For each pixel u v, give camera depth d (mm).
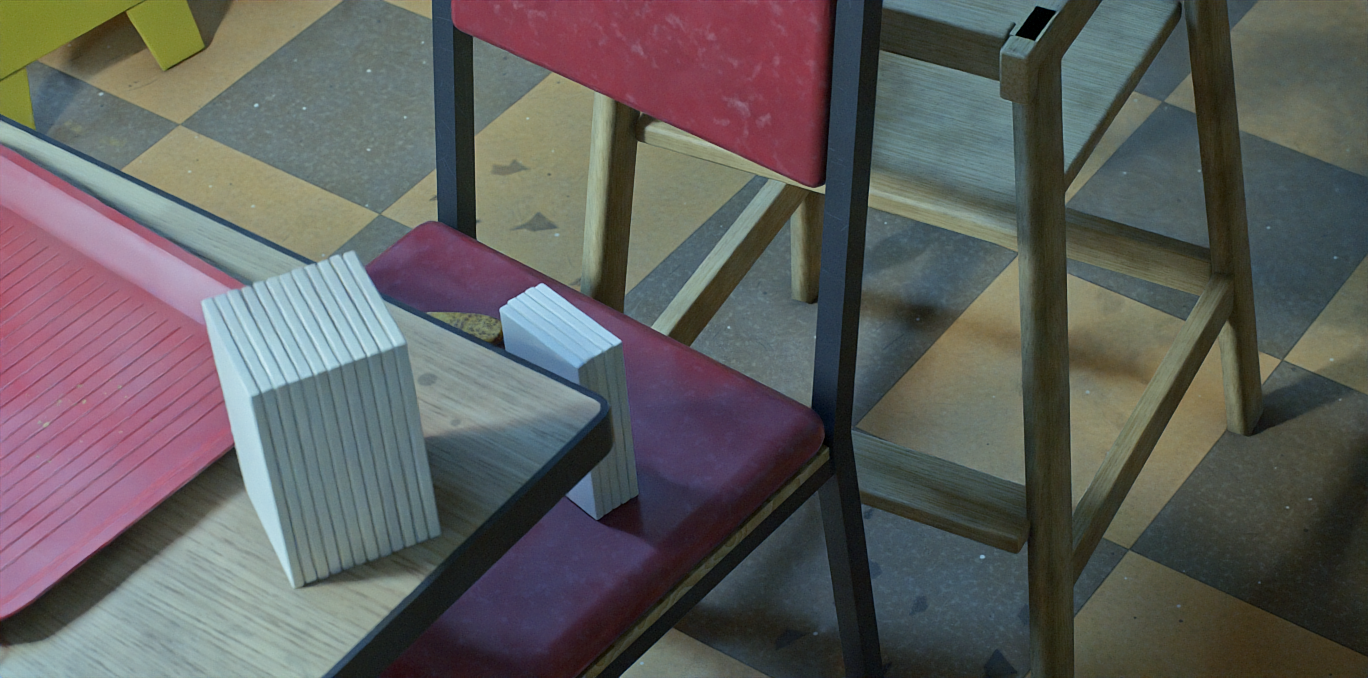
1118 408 2685
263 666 1503
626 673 2478
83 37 3275
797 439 2021
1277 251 2840
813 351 2776
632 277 2878
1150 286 2813
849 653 2264
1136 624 2477
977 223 2101
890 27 2017
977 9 2300
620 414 1924
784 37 1896
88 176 1838
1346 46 3091
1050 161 2028
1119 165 2960
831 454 2073
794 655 2480
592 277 2298
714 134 1984
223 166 3067
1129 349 2746
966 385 2724
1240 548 2536
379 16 3260
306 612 1531
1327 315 2762
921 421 2691
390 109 3122
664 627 1978
